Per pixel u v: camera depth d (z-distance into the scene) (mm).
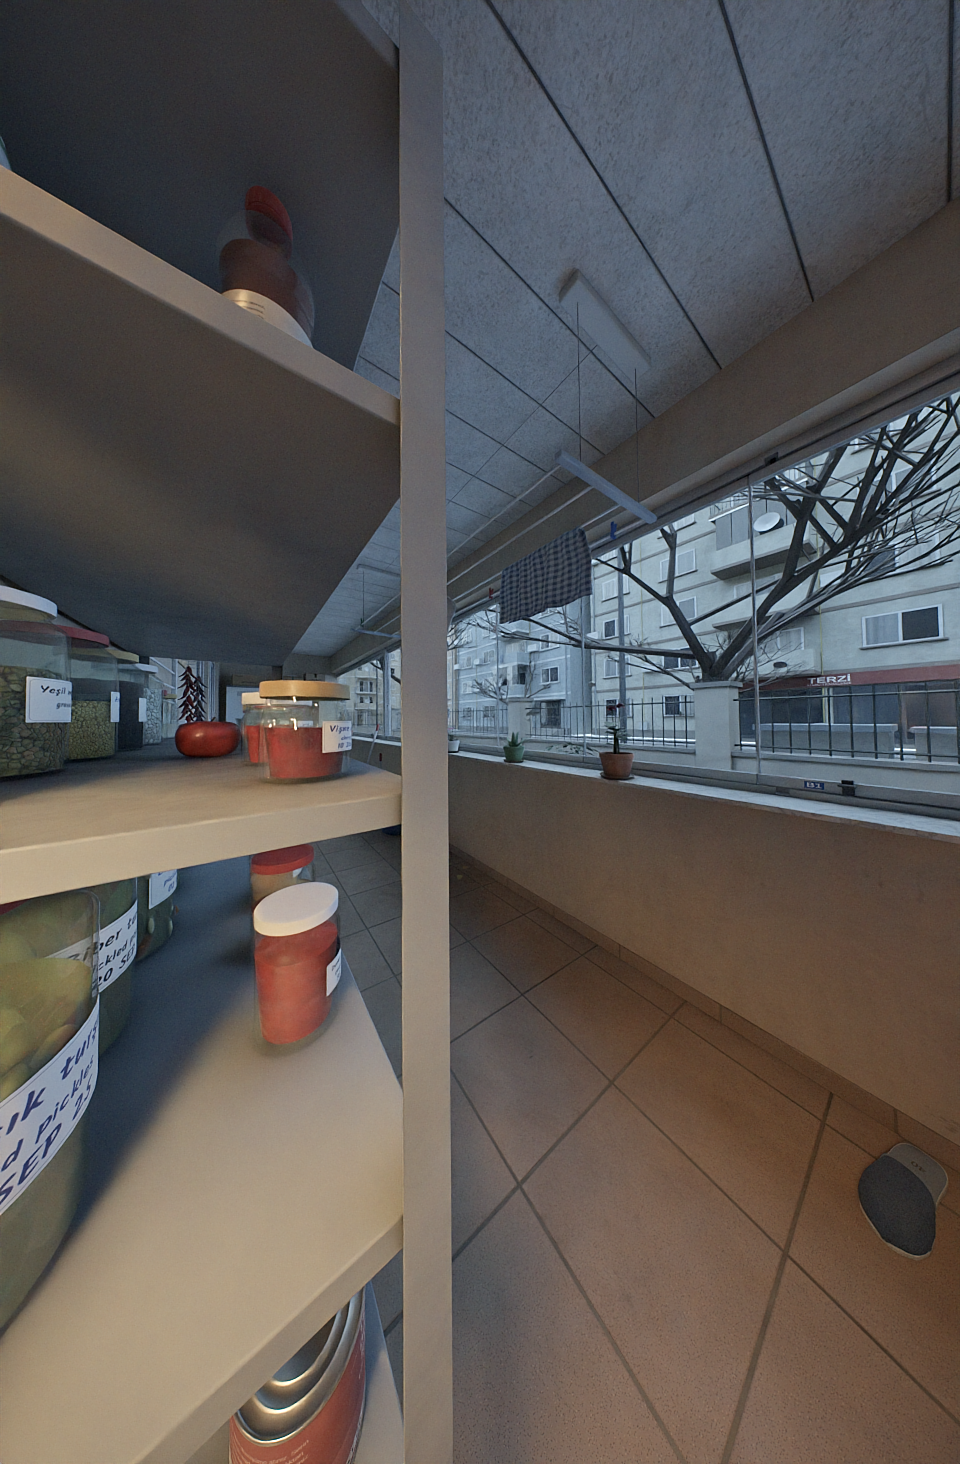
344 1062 303
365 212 292
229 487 279
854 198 700
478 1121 780
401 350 220
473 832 2146
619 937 1312
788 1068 895
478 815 2102
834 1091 831
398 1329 515
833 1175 685
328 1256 194
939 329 716
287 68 227
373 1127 255
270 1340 168
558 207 711
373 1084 285
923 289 734
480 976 1221
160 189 279
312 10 209
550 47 541
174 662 1506
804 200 703
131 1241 200
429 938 220
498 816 1937
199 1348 165
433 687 227
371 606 3205
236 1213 211
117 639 797
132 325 165
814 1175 686
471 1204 647
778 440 980
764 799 939
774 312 896
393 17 518
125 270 148
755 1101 818
